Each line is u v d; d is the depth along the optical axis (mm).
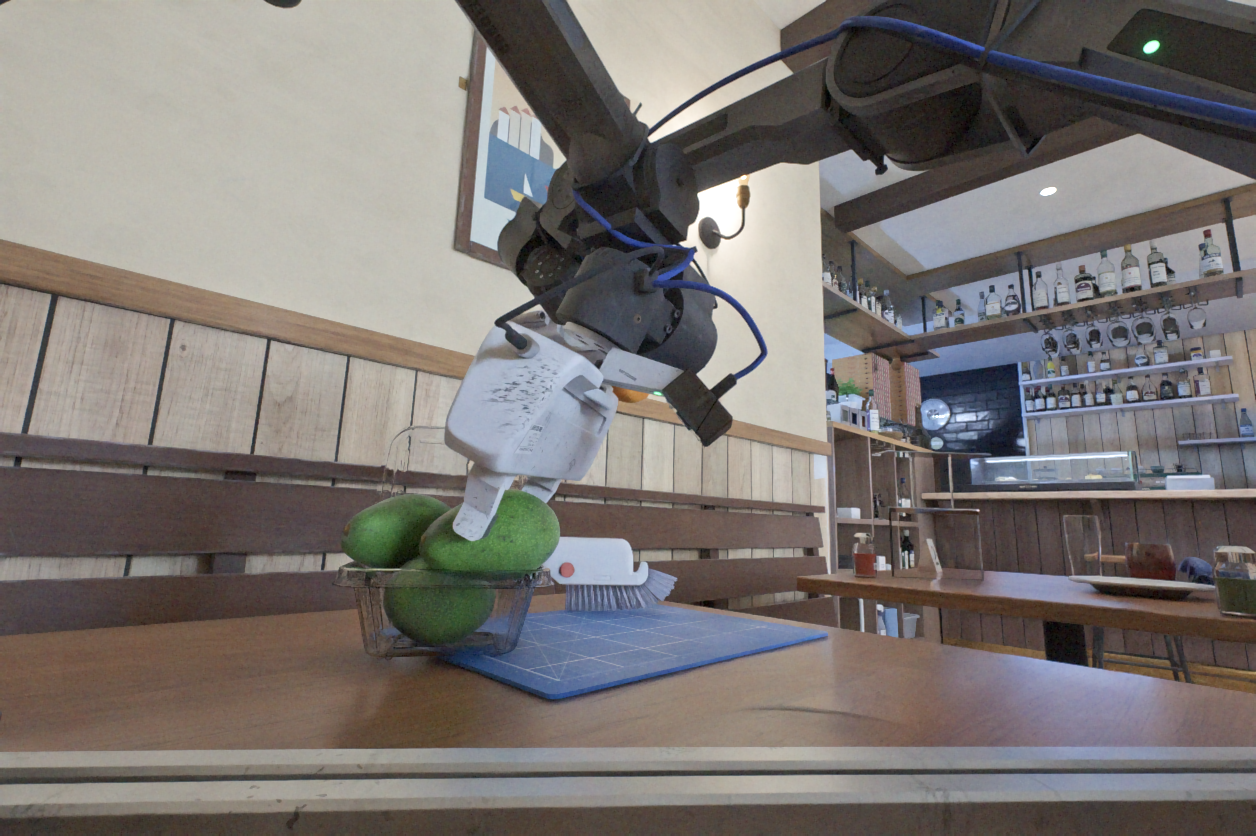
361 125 1085
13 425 733
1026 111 301
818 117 356
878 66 309
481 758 144
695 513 1574
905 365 4903
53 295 772
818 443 2135
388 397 1065
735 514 1701
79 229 795
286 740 232
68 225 788
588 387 340
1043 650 3626
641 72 1678
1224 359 4724
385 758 142
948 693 332
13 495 697
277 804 120
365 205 1073
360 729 246
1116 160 3050
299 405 961
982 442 6054
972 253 4101
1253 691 3005
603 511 1344
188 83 901
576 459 421
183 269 871
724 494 1738
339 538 935
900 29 284
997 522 3900
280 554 919
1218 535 3168
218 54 934
